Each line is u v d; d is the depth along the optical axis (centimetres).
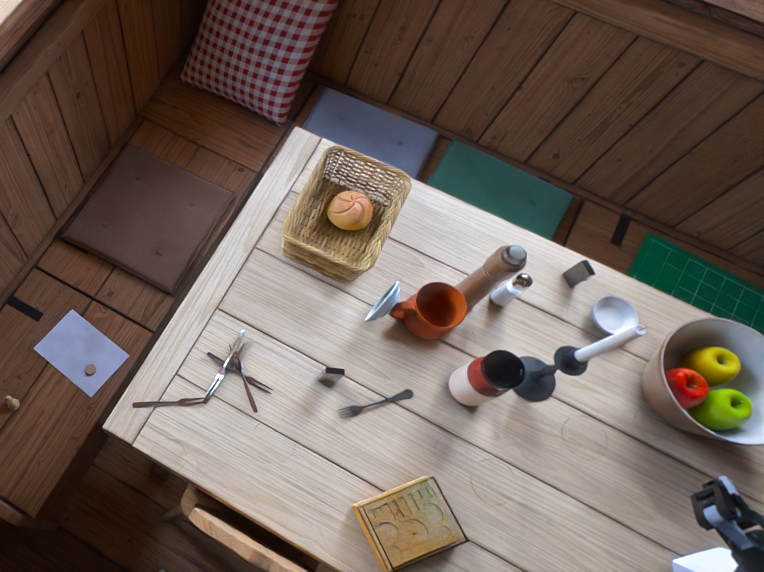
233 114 161.1
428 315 107.2
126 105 153.4
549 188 147.9
